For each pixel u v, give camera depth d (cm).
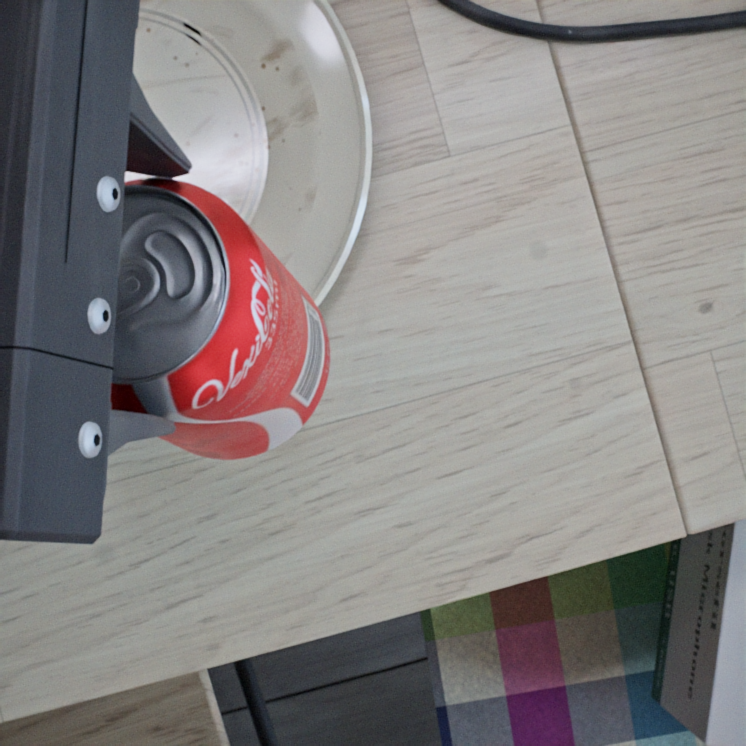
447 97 65.9
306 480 65.2
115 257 27.4
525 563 65.0
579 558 65.0
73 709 93.5
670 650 89.2
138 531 65.1
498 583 65.0
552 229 65.7
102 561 65.0
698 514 65.1
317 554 65.0
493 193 65.8
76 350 26.3
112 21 27.2
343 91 64.1
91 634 64.9
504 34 66.1
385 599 65.0
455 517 65.1
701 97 66.0
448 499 65.2
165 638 64.9
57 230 25.8
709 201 65.7
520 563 65.0
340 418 65.3
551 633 93.4
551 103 65.9
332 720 138.1
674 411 65.3
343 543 65.1
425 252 65.6
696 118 65.9
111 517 65.1
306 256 63.8
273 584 65.0
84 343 26.5
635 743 93.1
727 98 66.0
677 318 65.5
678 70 66.0
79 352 26.4
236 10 64.8
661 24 65.5
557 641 93.4
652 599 93.5
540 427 65.3
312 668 138.3
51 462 25.7
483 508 65.1
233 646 64.9
